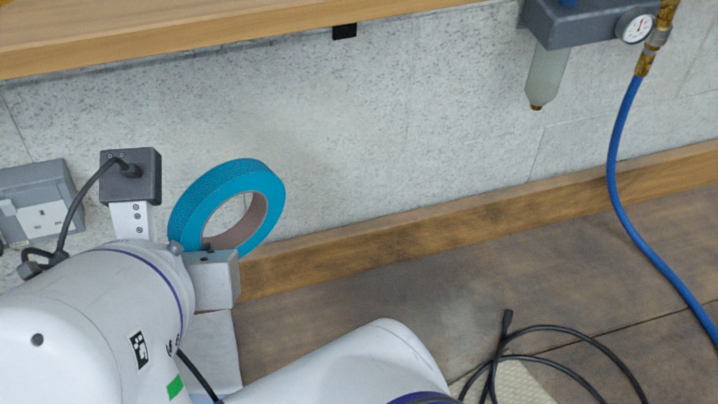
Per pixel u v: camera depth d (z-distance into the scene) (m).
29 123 0.726
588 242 1.125
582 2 0.778
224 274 0.538
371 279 1.063
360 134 0.897
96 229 0.872
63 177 0.750
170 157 0.823
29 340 0.322
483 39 0.843
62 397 0.326
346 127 0.879
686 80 1.035
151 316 0.408
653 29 0.789
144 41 0.445
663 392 0.956
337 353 0.458
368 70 0.820
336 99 0.838
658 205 1.184
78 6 0.449
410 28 0.793
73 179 0.801
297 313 1.019
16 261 0.869
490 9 0.812
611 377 0.968
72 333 0.329
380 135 0.911
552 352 0.991
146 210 0.520
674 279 1.067
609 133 1.072
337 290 1.048
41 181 0.745
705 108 1.106
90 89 0.719
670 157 1.118
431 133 0.941
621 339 1.009
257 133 0.839
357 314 1.022
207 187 0.651
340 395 0.415
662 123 1.098
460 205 1.036
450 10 0.794
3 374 0.324
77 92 0.717
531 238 1.127
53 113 0.726
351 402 0.404
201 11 0.450
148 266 0.453
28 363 0.324
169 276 0.470
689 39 0.967
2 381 0.325
